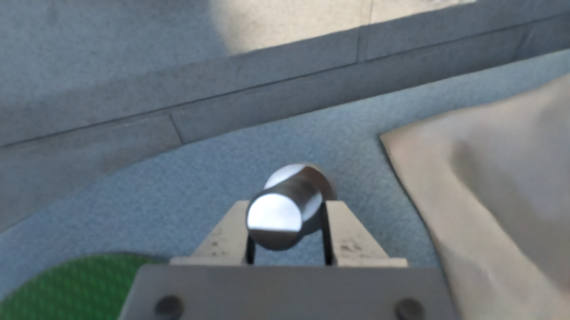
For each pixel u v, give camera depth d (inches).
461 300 8.31
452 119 11.28
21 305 8.75
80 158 16.86
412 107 11.75
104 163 17.47
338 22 14.75
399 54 16.84
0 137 14.94
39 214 10.49
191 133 17.38
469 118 11.27
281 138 11.41
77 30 12.46
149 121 16.21
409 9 15.12
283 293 3.53
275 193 4.72
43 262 9.67
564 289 8.41
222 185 10.61
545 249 8.95
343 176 10.50
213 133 17.74
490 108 11.45
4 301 8.91
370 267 3.76
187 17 13.06
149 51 13.69
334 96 17.86
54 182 17.60
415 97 11.97
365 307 3.41
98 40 12.90
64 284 8.95
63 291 8.84
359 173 10.52
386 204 9.92
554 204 9.57
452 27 16.40
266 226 4.73
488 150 10.59
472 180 10.12
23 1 11.39
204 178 10.79
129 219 10.20
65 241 9.96
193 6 12.82
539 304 8.25
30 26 12.00
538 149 10.51
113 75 14.08
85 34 12.63
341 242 5.10
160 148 17.63
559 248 8.94
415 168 10.42
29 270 9.57
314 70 16.32
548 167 10.19
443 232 9.34
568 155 10.36
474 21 16.45
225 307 3.41
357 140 11.17
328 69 16.48
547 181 9.95
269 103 17.16
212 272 3.72
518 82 12.03
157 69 14.35
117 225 10.12
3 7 11.38
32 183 17.30
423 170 10.38
